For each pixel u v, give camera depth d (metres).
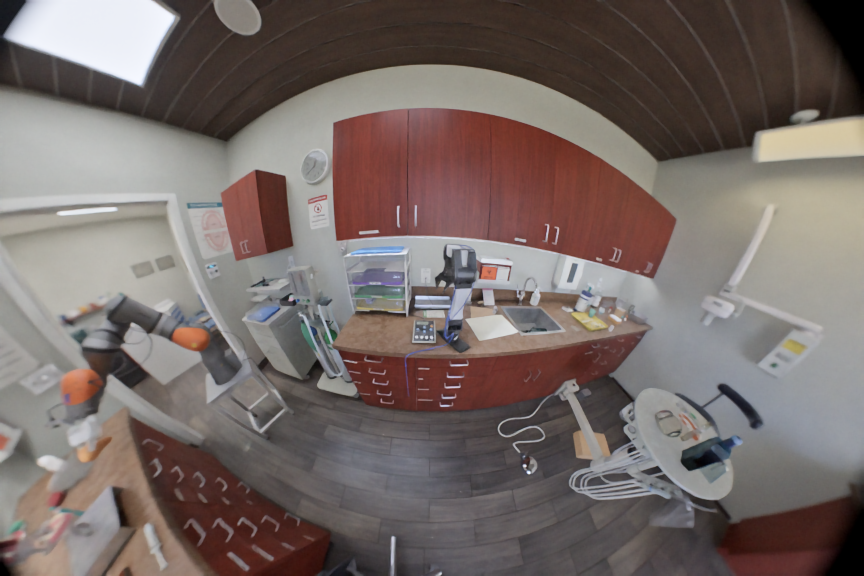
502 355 0.702
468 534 0.305
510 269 1.084
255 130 0.494
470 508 0.444
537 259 1.021
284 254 1.093
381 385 0.923
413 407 1.071
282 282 1.050
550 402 1.043
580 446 0.549
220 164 0.513
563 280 0.971
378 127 0.450
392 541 0.265
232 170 0.627
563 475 0.455
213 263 0.720
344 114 0.567
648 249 0.502
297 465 0.579
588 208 0.516
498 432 0.919
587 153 0.363
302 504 0.362
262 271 1.179
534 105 0.441
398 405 1.067
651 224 0.408
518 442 0.794
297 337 1.240
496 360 0.763
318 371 1.475
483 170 0.537
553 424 0.839
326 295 1.277
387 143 0.495
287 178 0.772
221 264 0.812
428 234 0.710
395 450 0.845
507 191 0.571
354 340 0.774
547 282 1.103
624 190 0.386
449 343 0.761
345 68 0.337
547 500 0.358
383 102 0.539
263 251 0.782
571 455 0.552
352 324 0.901
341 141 0.475
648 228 0.431
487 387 0.901
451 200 0.625
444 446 0.875
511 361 0.769
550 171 0.475
